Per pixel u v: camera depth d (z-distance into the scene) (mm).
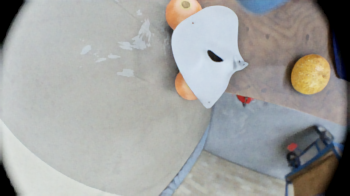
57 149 50
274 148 534
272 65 82
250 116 705
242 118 784
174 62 223
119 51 108
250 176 762
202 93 129
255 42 87
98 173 107
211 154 1379
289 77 64
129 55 124
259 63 99
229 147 1062
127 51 118
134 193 208
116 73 116
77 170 72
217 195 706
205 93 128
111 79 112
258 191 501
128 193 183
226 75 121
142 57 145
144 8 104
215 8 77
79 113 81
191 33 111
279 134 474
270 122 542
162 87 211
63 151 58
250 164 854
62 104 59
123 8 78
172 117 284
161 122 243
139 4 93
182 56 128
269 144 584
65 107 63
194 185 928
